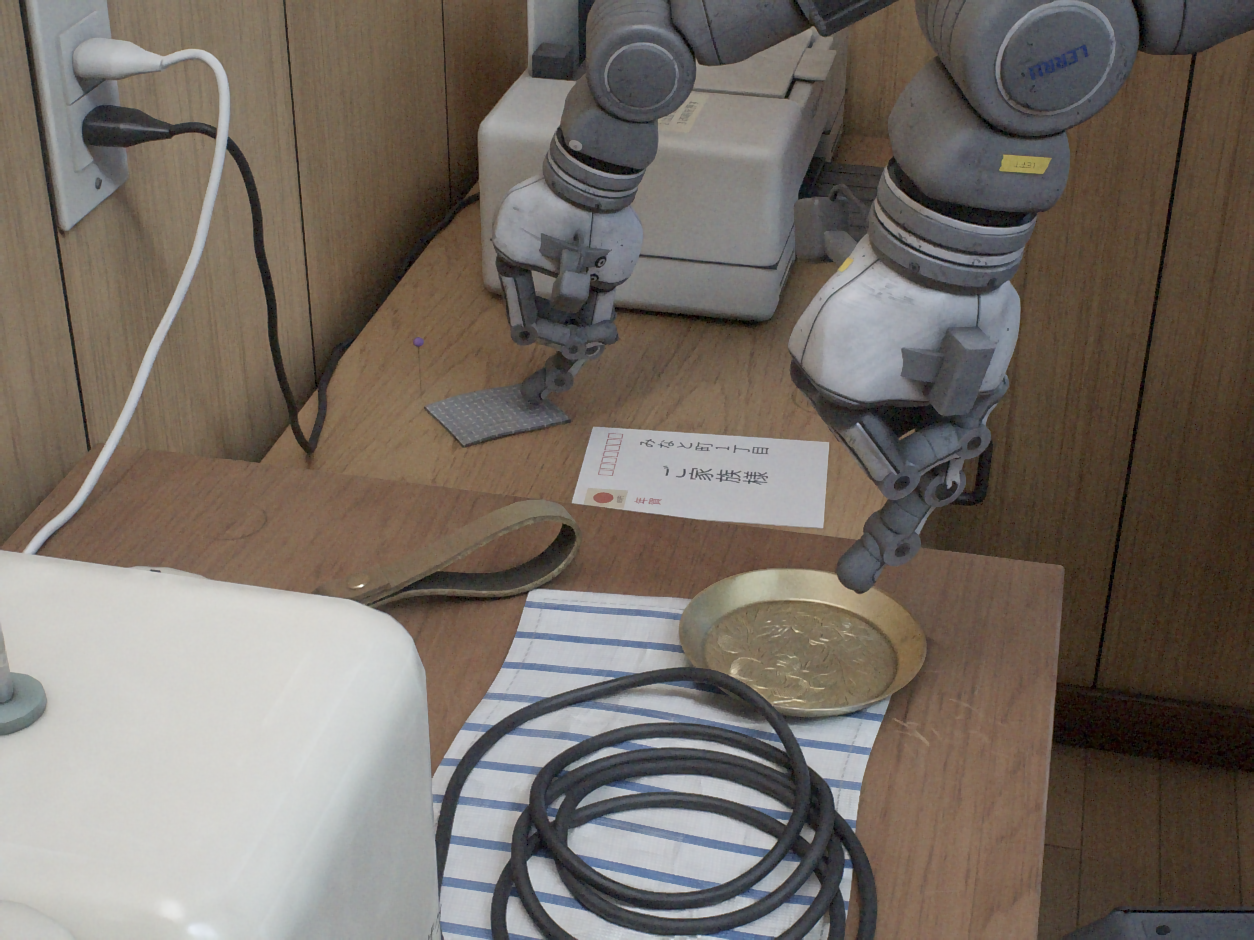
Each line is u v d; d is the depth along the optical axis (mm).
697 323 1435
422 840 416
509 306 1239
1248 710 1988
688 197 1379
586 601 904
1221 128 1703
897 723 830
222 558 936
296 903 347
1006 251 718
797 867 738
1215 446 1856
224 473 1003
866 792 791
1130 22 664
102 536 952
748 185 1364
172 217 1134
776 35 1112
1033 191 703
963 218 709
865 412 759
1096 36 662
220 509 973
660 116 1139
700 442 1284
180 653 387
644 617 893
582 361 1283
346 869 367
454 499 983
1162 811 1963
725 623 886
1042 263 1803
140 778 354
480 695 845
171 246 1138
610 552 942
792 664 860
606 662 865
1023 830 772
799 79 1489
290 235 1316
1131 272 1788
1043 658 870
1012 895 741
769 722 806
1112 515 1917
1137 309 1805
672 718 831
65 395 1033
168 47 1102
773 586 903
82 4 986
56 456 1032
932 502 822
